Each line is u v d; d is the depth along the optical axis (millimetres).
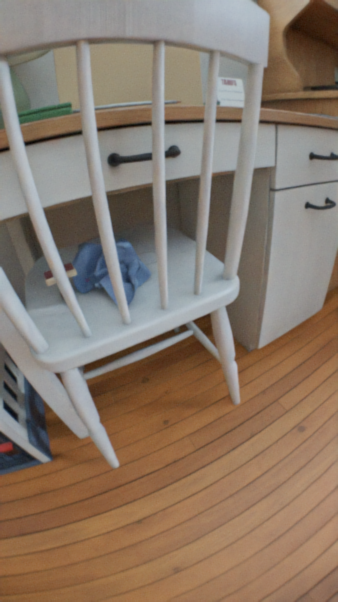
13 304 256
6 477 430
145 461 532
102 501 427
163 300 380
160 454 550
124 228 906
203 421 636
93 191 233
